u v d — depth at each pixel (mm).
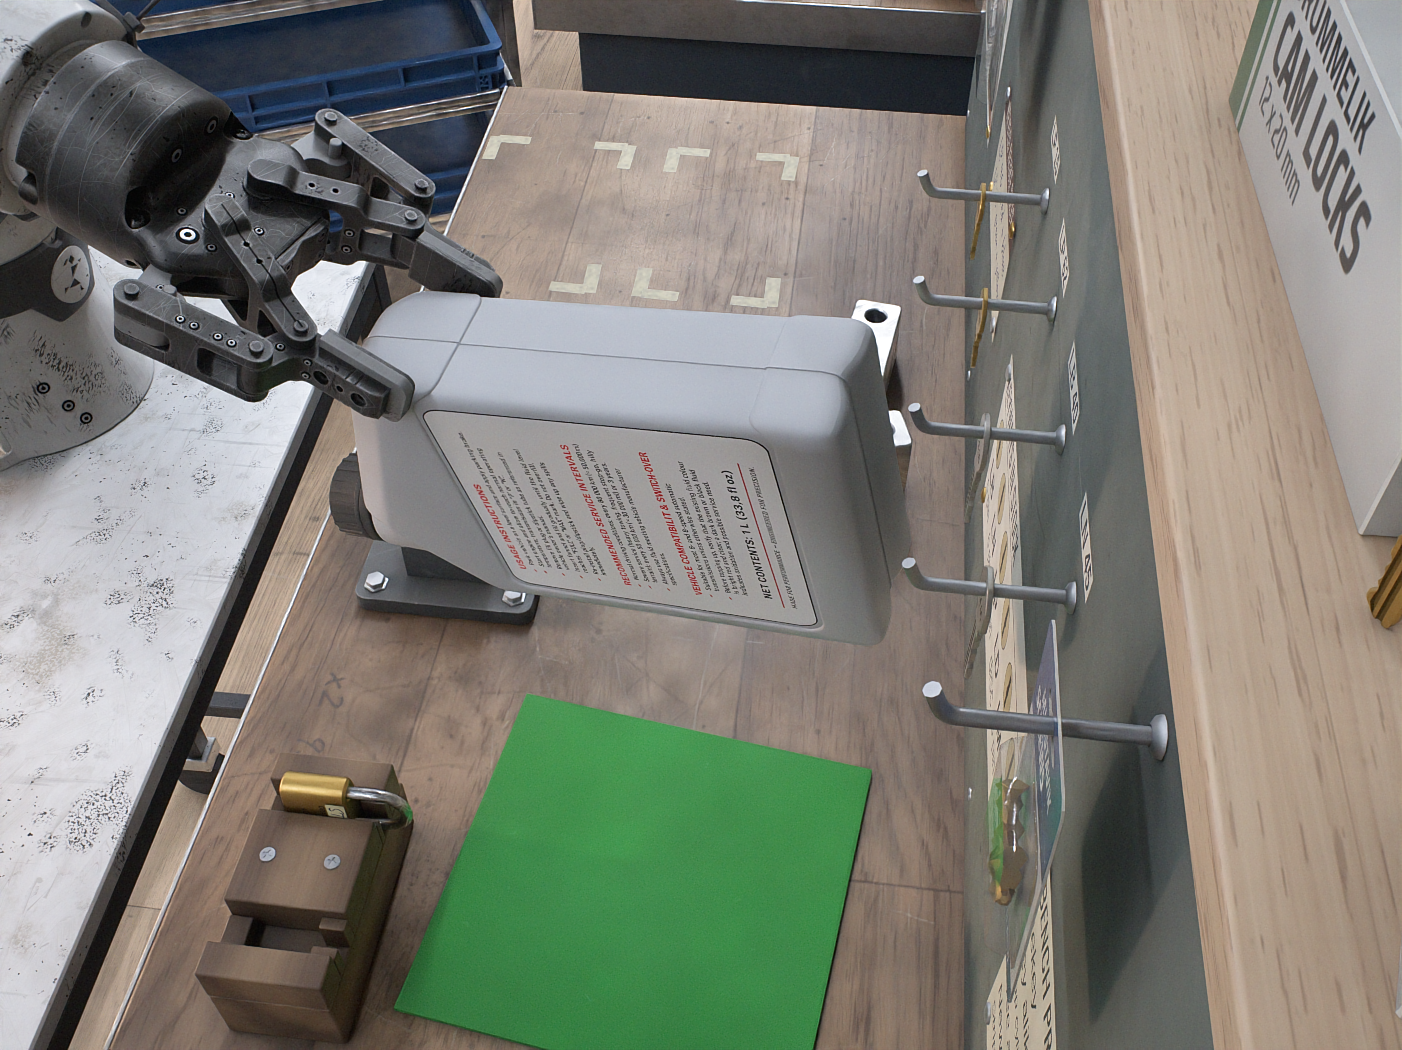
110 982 1590
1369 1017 237
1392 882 254
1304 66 364
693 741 787
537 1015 681
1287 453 327
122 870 756
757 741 791
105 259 1089
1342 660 287
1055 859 481
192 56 2038
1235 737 275
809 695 812
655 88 1379
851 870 737
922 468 936
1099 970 399
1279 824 262
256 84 1986
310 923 666
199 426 962
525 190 1153
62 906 722
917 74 1333
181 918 720
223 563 879
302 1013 651
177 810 1740
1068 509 519
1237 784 267
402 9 2131
